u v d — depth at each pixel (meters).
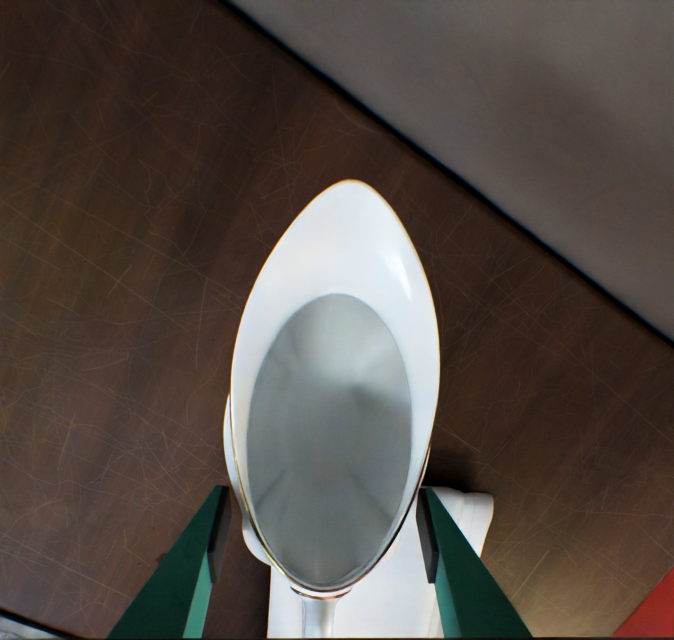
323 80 0.306
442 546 0.169
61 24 0.266
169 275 0.317
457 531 0.175
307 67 0.301
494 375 0.367
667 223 0.205
